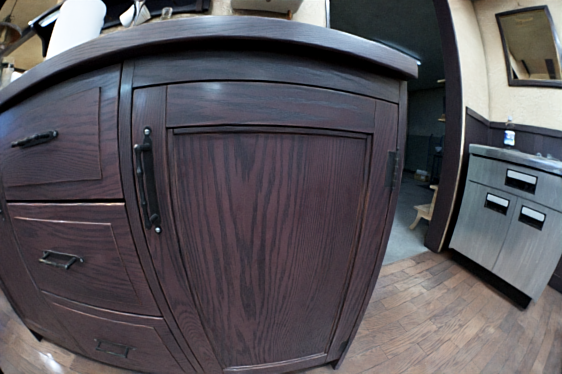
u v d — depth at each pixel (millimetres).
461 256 957
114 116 178
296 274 313
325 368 482
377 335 599
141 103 186
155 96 189
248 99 221
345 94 248
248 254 282
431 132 4108
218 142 233
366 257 334
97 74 152
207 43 179
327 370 473
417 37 1879
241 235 272
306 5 558
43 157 144
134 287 240
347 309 367
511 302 498
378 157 285
